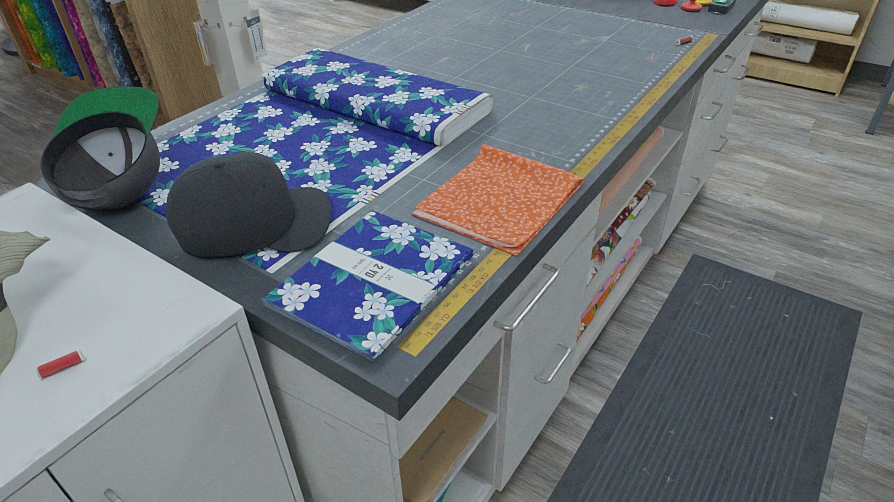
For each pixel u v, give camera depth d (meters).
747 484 1.677
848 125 3.262
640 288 2.312
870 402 1.890
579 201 1.185
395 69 1.555
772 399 1.894
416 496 1.172
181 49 3.189
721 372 1.980
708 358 2.025
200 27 2.975
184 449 0.927
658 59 1.696
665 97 1.510
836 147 3.088
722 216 2.656
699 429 1.815
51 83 3.930
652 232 2.251
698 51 1.733
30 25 3.698
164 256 1.067
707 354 2.040
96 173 1.237
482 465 1.534
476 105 1.397
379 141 1.367
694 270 2.374
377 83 1.486
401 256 1.023
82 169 1.224
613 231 1.840
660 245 2.294
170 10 3.067
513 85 1.585
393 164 1.288
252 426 1.046
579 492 1.670
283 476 1.182
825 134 3.193
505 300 1.100
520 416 1.474
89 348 0.861
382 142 1.363
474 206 1.153
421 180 1.239
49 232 1.078
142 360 0.842
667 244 2.514
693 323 2.152
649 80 1.589
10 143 3.315
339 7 5.012
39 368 0.813
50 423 0.765
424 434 1.279
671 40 1.804
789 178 2.877
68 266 1.004
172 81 3.210
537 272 1.195
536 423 1.638
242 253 1.051
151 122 1.174
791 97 3.538
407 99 1.417
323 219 1.105
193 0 3.149
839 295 2.259
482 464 1.531
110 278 0.978
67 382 0.815
